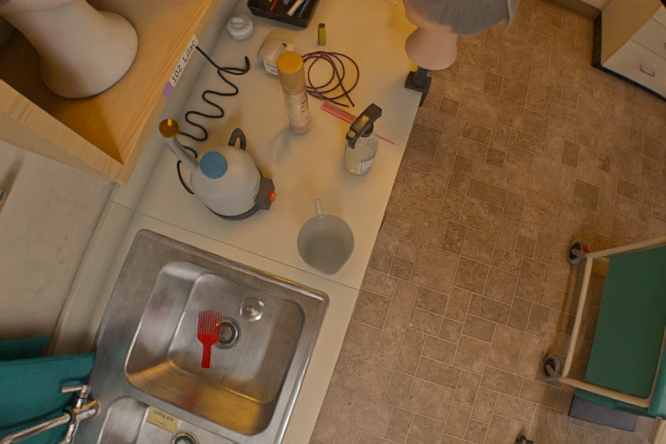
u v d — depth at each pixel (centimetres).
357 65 90.7
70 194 63.7
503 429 149.9
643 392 95.2
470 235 168.2
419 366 156.4
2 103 20.4
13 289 56.1
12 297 56.2
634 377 101.5
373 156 76.2
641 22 141.0
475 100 182.8
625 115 180.9
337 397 154.3
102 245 75.2
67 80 35.5
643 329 105.1
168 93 38.7
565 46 190.2
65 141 27.1
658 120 180.5
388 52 91.4
